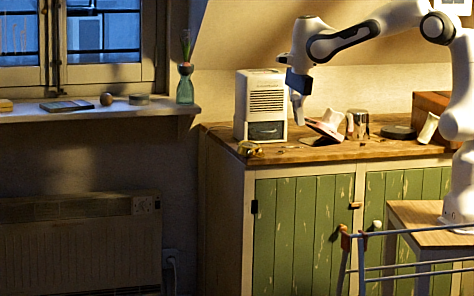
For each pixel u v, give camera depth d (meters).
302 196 3.731
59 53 3.943
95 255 4.014
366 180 3.799
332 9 3.972
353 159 3.762
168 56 4.080
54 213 3.922
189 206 4.230
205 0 3.804
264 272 3.754
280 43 4.079
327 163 3.733
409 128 4.009
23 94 3.971
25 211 3.887
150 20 4.052
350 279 3.875
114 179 4.102
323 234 3.794
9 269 3.917
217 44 3.996
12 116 3.694
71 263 3.990
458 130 3.247
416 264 2.498
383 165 3.808
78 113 3.769
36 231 3.916
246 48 4.057
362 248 2.377
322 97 4.306
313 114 4.311
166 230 4.223
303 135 3.979
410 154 3.809
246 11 3.868
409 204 3.585
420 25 3.284
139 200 4.017
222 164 3.878
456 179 3.351
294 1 3.881
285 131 3.842
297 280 3.805
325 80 4.292
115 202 3.990
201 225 4.193
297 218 3.745
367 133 3.930
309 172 3.718
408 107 4.446
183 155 4.171
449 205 3.371
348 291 3.893
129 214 4.032
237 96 3.841
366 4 3.993
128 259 4.061
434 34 3.257
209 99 4.150
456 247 3.183
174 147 4.151
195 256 4.291
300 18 3.508
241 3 3.823
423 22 3.273
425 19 3.270
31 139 3.959
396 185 3.844
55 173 4.020
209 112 4.163
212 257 4.068
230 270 3.852
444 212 3.410
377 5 4.013
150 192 4.060
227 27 3.922
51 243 3.946
